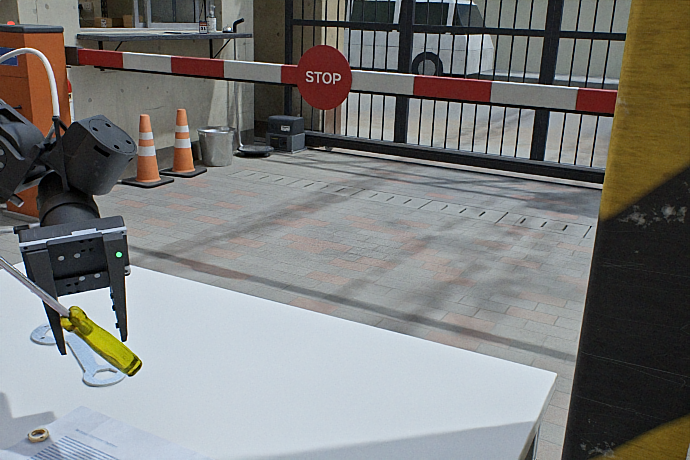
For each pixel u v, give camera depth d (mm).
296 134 5789
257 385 851
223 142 5122
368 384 862
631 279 339
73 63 3665
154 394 823
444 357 937
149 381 851
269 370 887
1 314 1017
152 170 4581
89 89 4329
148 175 4573
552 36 4776
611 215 336
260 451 724
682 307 331
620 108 322
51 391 821
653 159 320
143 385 841
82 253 677
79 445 723
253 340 966
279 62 6129
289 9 5708
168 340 957
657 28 306
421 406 818
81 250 677
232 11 5441
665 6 302
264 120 6366
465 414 805
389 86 2836
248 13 5626
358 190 4640
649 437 355
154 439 737
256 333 987
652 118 316
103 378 854
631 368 350
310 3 5723
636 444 359
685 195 318
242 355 923
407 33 5273
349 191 4607
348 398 829
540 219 4121
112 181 734
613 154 329
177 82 5026
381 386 858
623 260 339
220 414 787
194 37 4710
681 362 338
